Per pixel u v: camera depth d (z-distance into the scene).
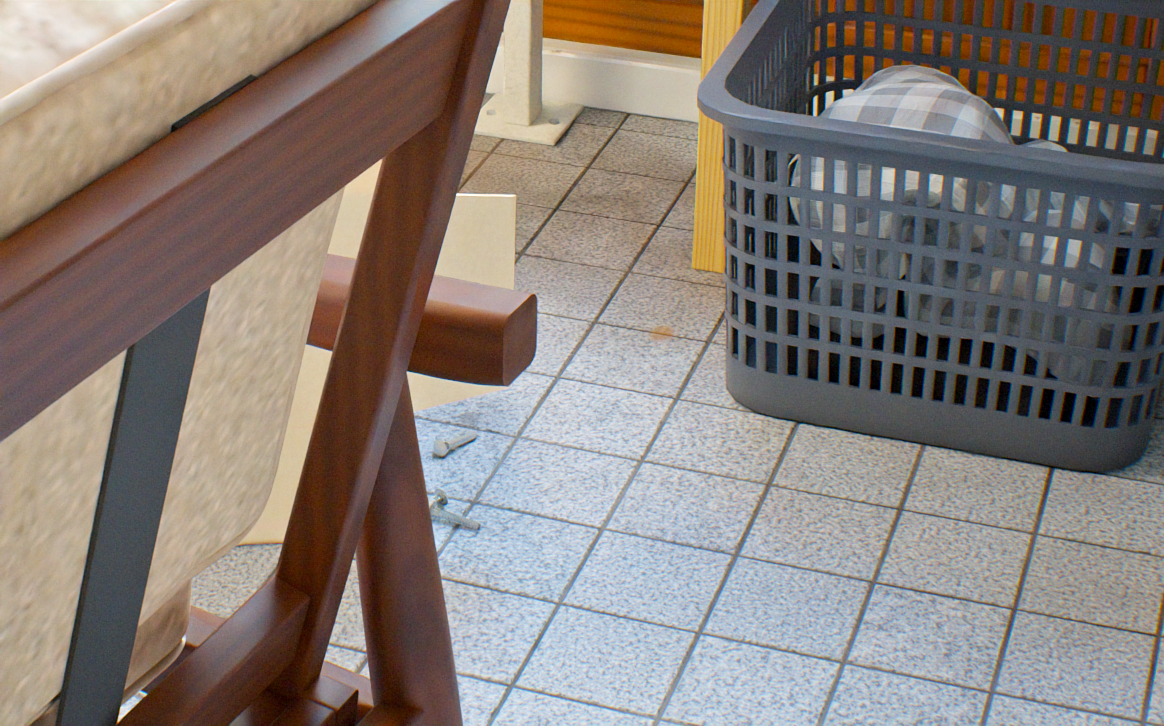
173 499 0.934
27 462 0.794
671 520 1.738
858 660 1.569
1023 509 1.735
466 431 1.865
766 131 1.737
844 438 1.839
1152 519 1.715
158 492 0.907
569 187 2.284
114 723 0.983
